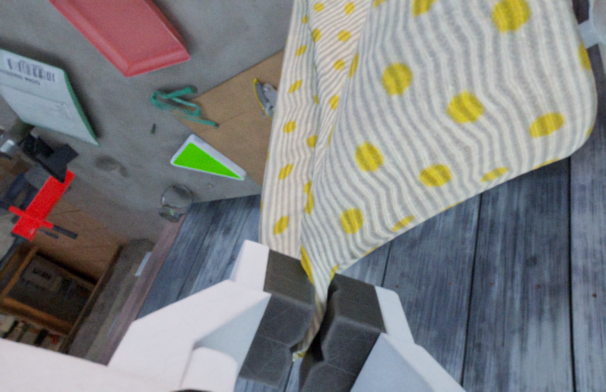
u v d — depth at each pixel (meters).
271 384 0.081
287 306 0.075
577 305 0.672
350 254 0.086
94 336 4.091
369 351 0.078
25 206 3.555
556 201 0.779
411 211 0.079
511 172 0.079
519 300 0.722
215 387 0.052
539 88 0.063
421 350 0.076
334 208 0.080
